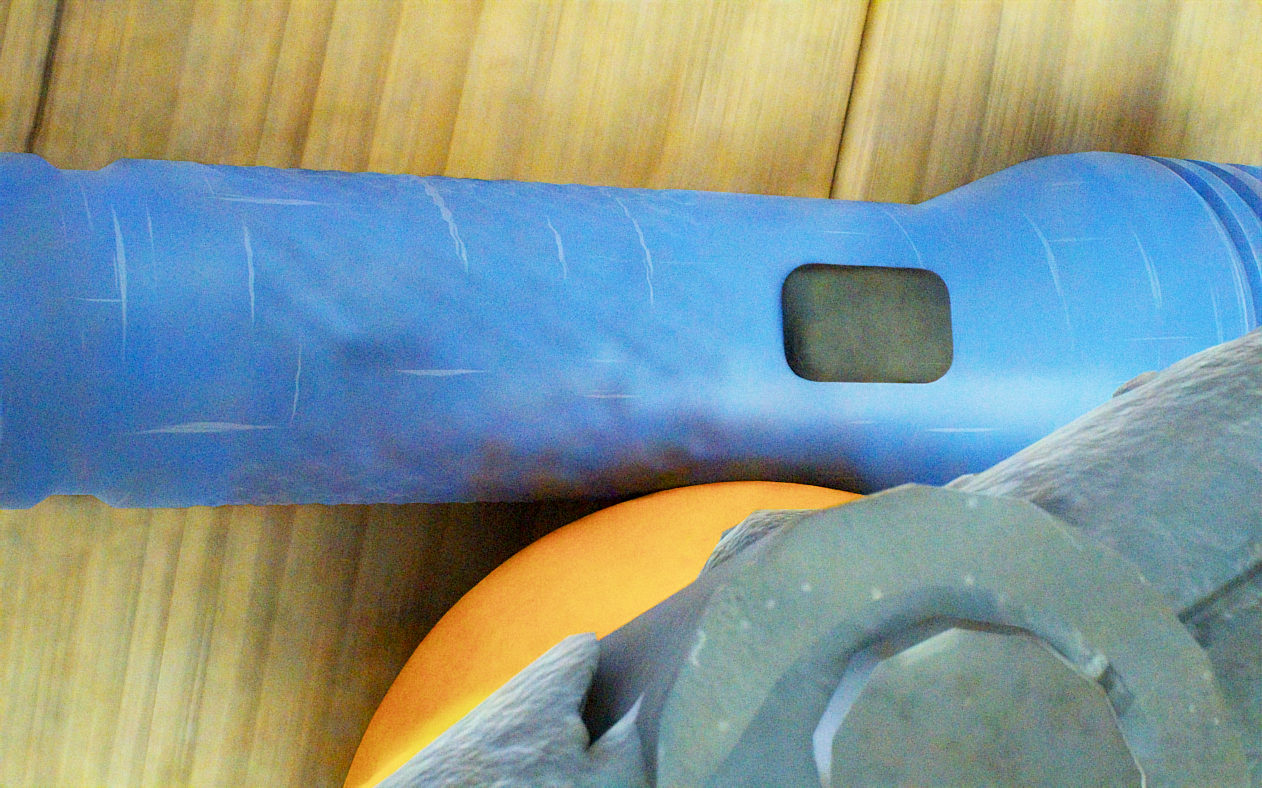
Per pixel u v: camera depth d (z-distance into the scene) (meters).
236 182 0.188
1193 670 0.078
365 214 0.190
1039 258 0.221
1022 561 0.077
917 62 0.249
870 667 0.073
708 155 0.237
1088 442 0.088
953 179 0.255
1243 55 0.275
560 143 0.227
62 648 0.209
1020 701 0.074
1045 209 0.225
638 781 0.072
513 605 0.194
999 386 0.218
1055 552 0.078
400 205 0.193
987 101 0.255
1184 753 0.077
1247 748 0.081
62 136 0.200
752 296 0.204
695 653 0.073
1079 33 0.260
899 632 0.075
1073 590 0.078
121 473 0.183
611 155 0.230
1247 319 0.226
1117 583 0.078
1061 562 0.078
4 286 0.171
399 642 0.229
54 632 0.209
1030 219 0.224
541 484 0.202
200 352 0.179
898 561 0.076
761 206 0.213
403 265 0.189
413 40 0.216
